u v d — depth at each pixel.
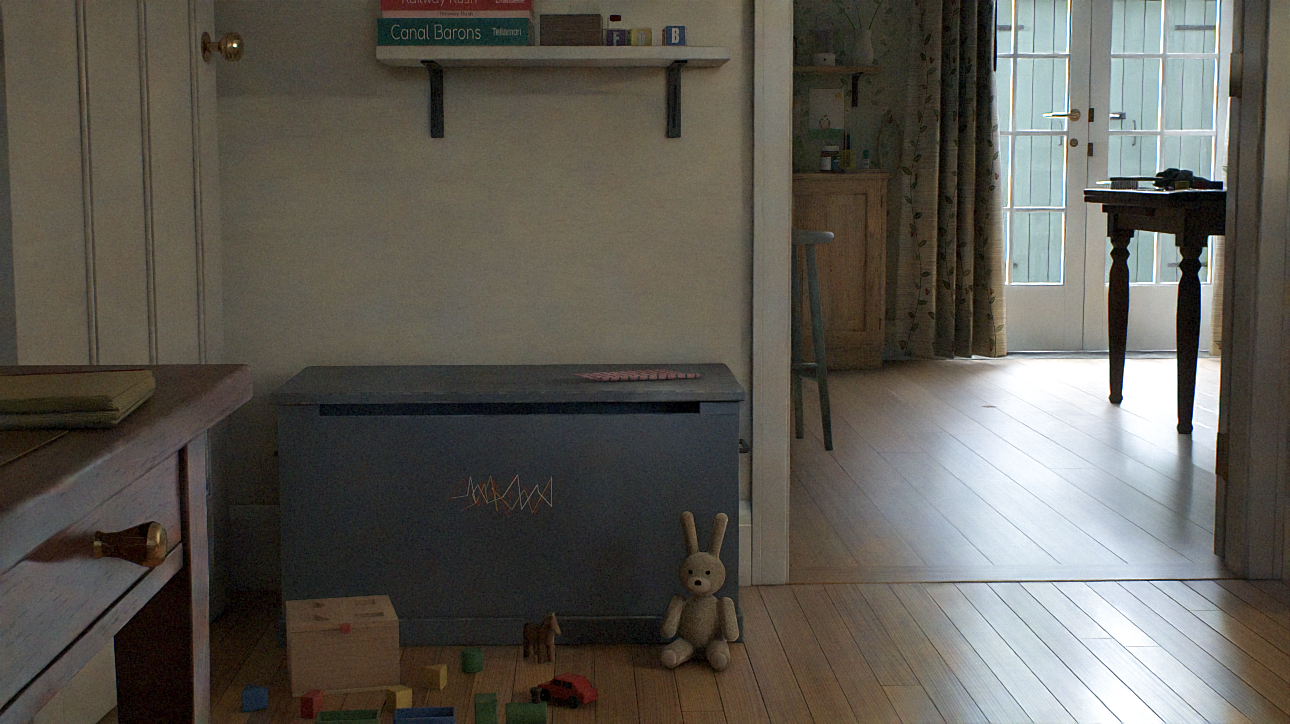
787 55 3.367
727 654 2.888
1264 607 3.302
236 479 3.440
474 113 3.375
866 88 7.368
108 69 2.682
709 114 3.390
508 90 3.372
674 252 3.418
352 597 2.930
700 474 3.036
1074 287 7.726
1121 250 6.047
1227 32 7.620
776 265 3.413
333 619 2.788
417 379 3.169
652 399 3.007
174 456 0.959
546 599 3.053
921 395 6.346
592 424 3.020
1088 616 3.240
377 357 3.422
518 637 3.050
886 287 7.468
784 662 2.945
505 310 3.420
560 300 3.422
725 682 2.832
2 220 2.297
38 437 0.743
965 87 7.280
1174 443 5.242
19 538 0.604
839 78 7.360
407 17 3.126
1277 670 2.891
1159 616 3.239
